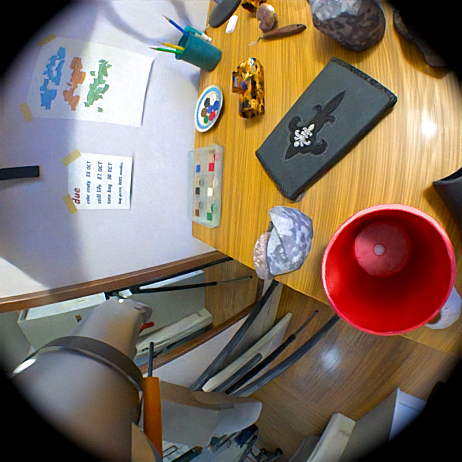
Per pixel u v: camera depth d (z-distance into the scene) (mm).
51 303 245
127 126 327
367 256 160
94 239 330
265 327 1114
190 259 517
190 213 507
